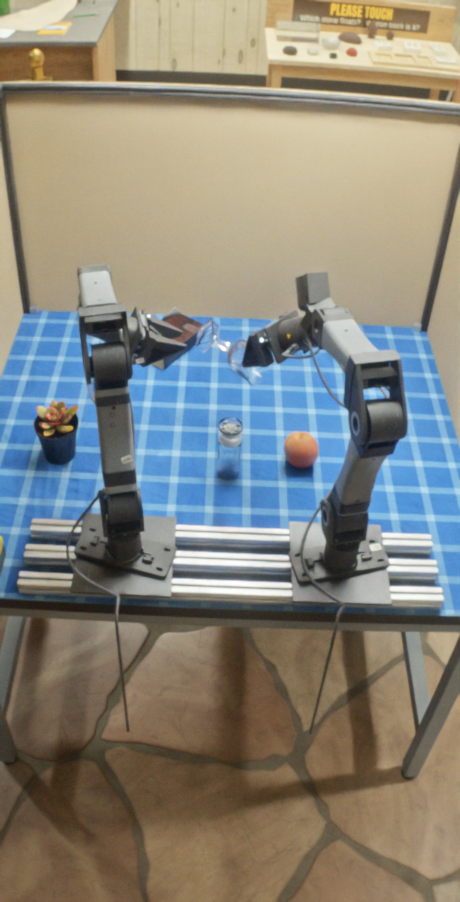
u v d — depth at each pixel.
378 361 1.199
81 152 1.823
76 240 1.984
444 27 4.201
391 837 1.884
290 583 1.480
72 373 1.940
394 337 2.108
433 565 1.525
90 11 4.252
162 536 1.539
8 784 1.938
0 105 1.727
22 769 1.969
